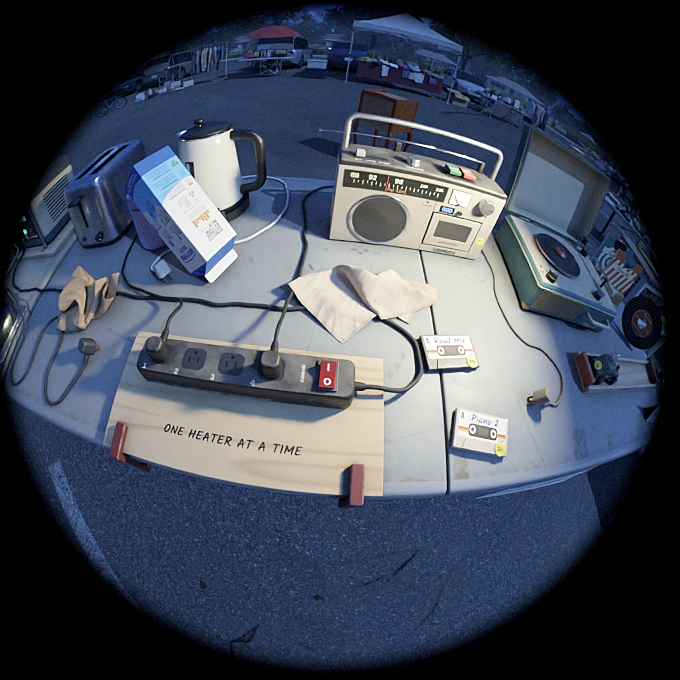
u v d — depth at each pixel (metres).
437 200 0.512
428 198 0.510
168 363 0.368
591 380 0.448
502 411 0.436
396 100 1.747
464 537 0.918
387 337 0.491
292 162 2.334
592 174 0.506
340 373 0.390
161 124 3.283
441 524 0.952
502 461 0.388
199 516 0.883
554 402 0.452
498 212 0.516
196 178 0.514
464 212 0.529
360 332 0.491
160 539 0.794
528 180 0.596
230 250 0.532
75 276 0.421
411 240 0.602
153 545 0.771
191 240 0.436
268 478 0.340
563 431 0.419
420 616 0.717
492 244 0.693
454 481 0.369
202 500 0.921
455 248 0.609
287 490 0.335
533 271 0.523
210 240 0.462
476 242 0.590
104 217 0.492
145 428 0.347
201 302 0.487
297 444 0.369
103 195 0.455
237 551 0.833
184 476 0.959
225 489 0.960
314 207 0.676
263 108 3.560
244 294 0.510
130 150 0.494
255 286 0.522
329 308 0.496
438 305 0.544
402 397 0.436
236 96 4.280
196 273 0.505
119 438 0.320
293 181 0.744
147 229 0.503
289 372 0.383
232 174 0.555
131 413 0.355
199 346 0.388
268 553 0.847
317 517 0.947
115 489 0.857
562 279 0.517
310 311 0.495
